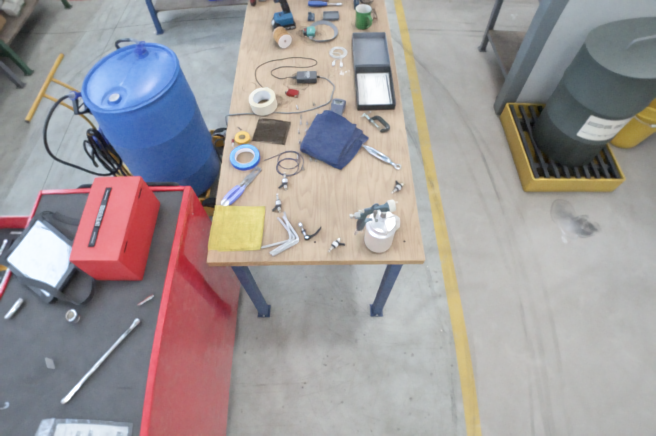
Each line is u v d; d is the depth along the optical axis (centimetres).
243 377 195.1
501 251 225.6
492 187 248.0
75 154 272.7
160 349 104.0
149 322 107.8
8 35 313.8
